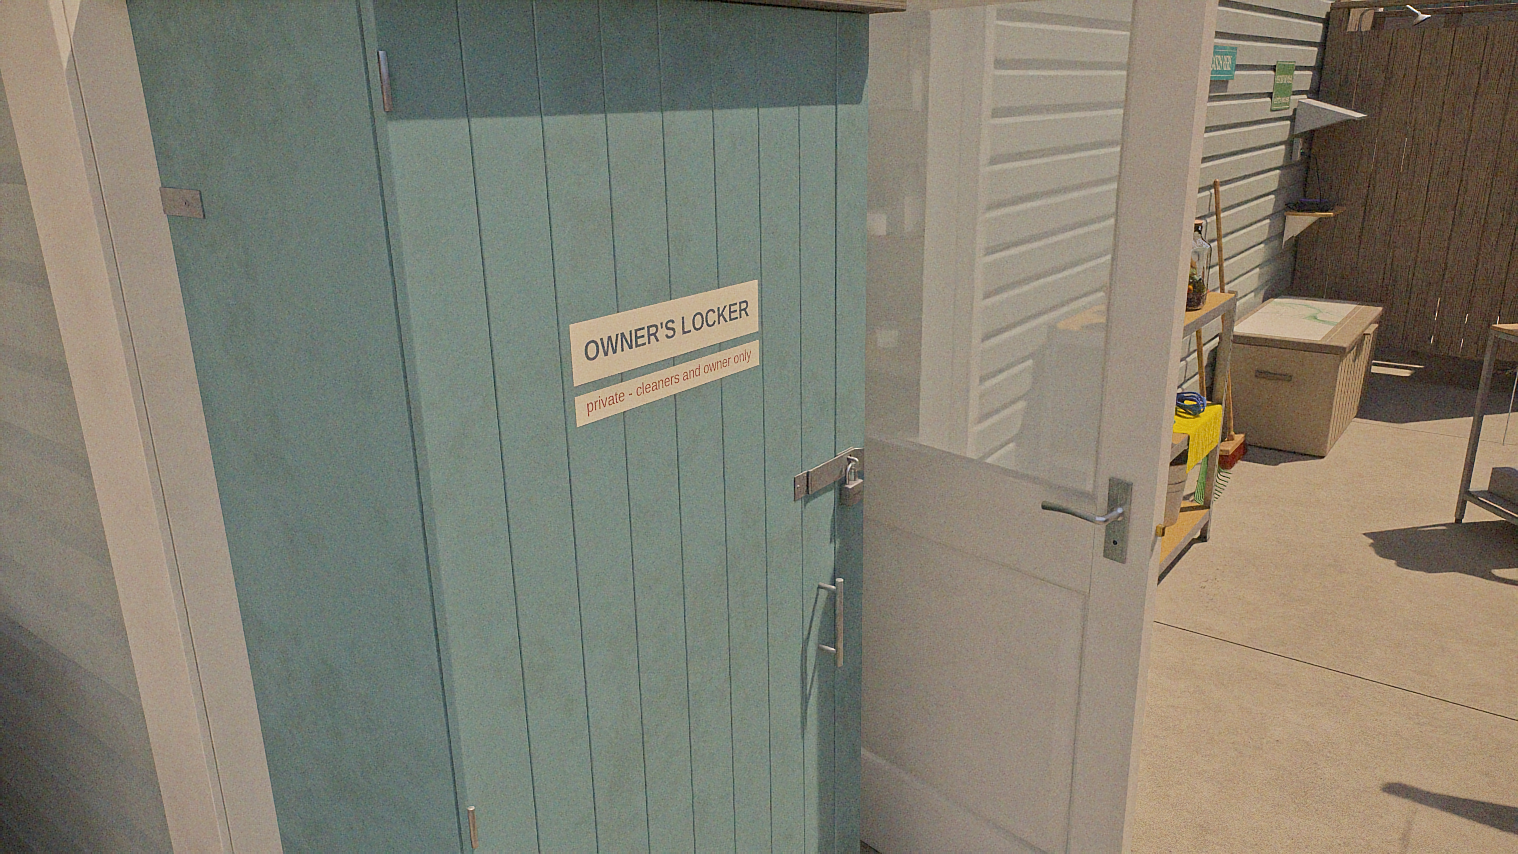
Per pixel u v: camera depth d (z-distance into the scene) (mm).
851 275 1604
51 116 1165
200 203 1164
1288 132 5790
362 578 1162
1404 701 3087
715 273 1343
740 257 1379
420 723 1165
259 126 1059
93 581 1494
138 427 1239
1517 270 5813
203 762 1376
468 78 1002
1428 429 5464
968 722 2201
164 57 1136
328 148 998
